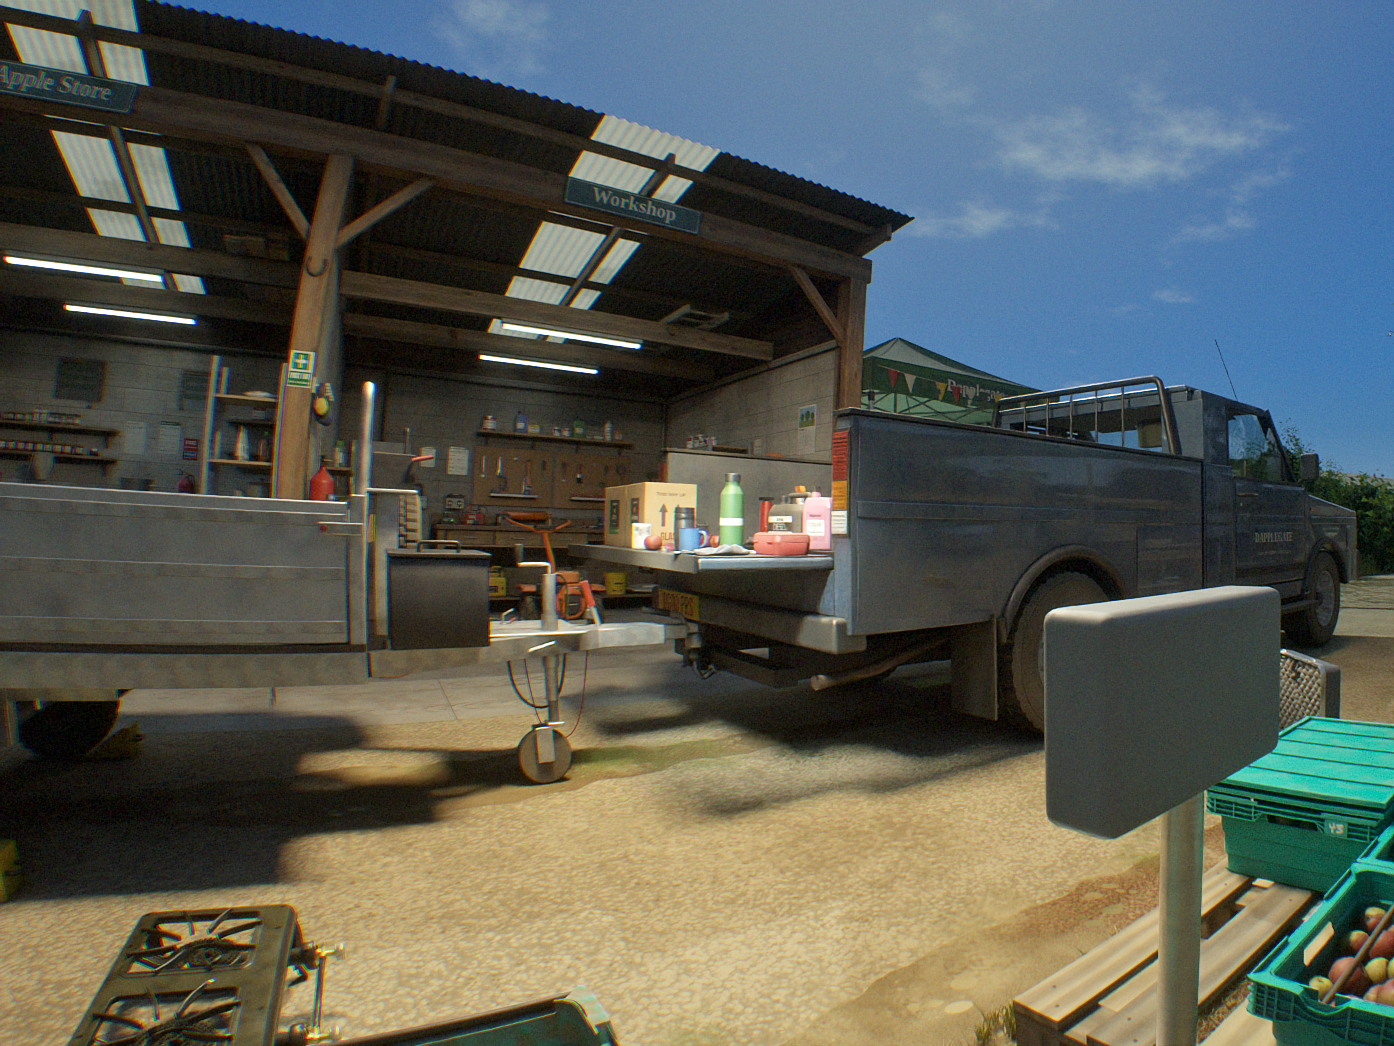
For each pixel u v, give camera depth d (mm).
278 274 3384
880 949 1406
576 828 1829
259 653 1134
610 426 7618
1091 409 4758
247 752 1735
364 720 2415
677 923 1405
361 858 1330
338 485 5381
